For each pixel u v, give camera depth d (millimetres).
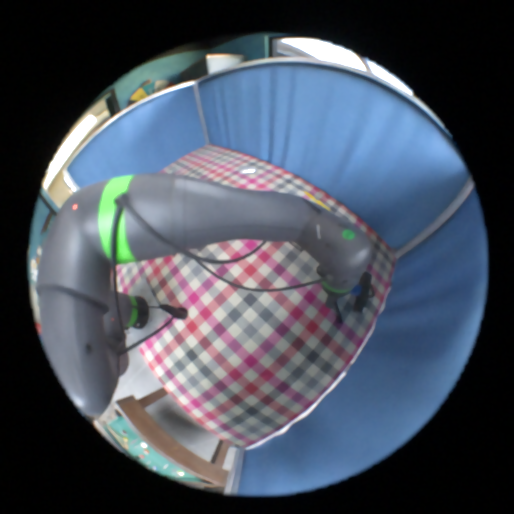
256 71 239
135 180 96
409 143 160
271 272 538
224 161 874
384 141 255
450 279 125
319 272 282
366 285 319
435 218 240
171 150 858
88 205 60
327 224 220
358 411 168
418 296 268
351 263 188
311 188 729
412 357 151
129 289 512
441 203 173
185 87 377
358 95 152
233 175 786
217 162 874
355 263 184
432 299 187
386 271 524
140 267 557
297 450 143
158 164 863
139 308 415
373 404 150
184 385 365
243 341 444
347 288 260
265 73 243
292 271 538
